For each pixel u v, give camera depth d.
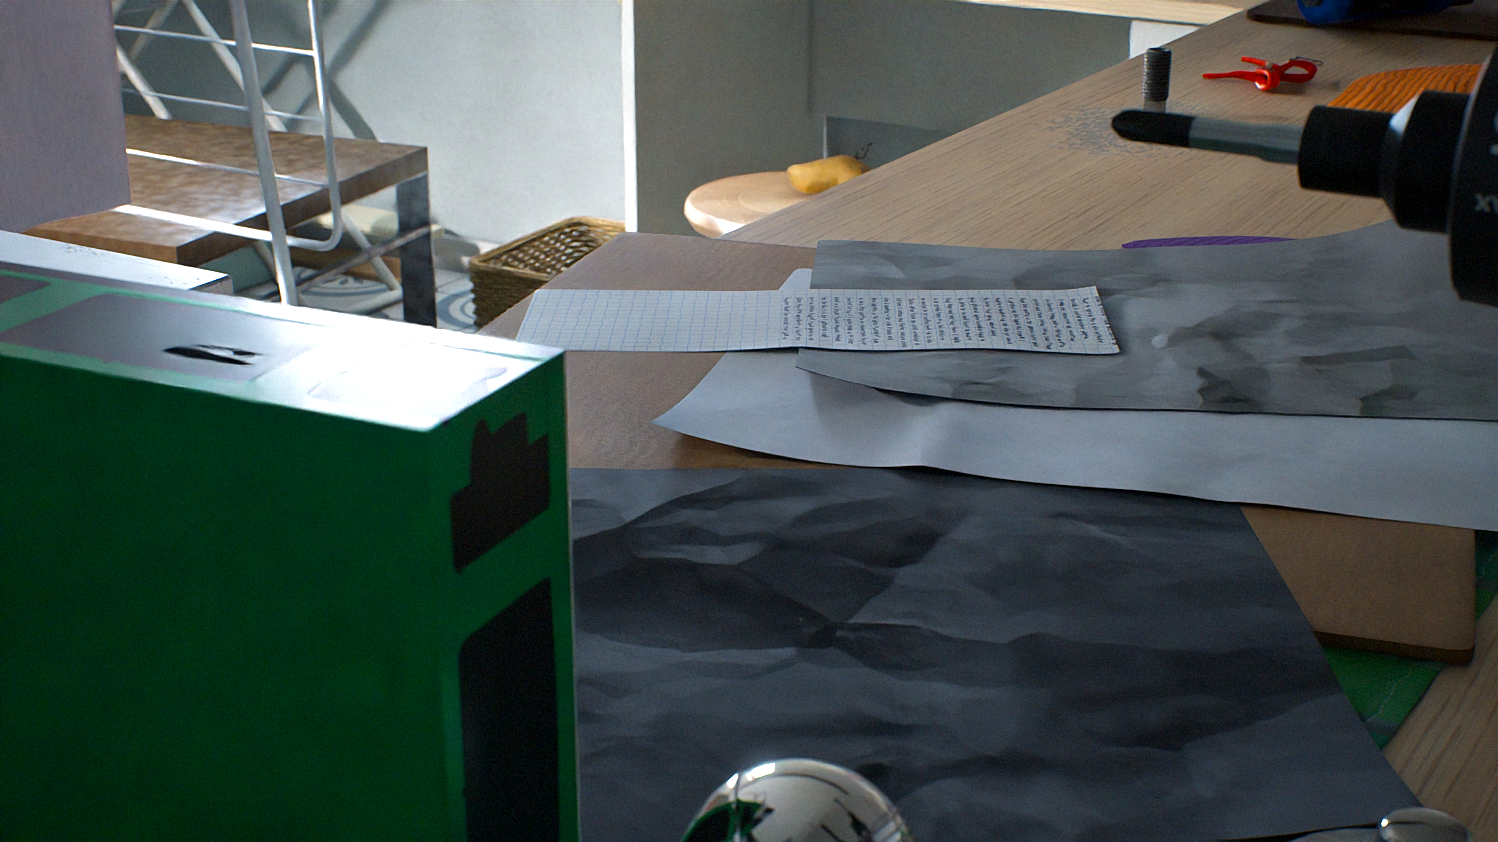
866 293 0.841
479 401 0.339
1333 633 0.556
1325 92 1.248
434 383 0.347
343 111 4.074
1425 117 0.344
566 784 0.390
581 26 3.710
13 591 0.378
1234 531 0.619
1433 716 0.524
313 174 2.939
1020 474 0.659
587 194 3.818
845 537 0.613
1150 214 0.982
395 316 3.765
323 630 0.349
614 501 0.639
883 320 0.807
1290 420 0.707
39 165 2.053
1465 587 0.583
